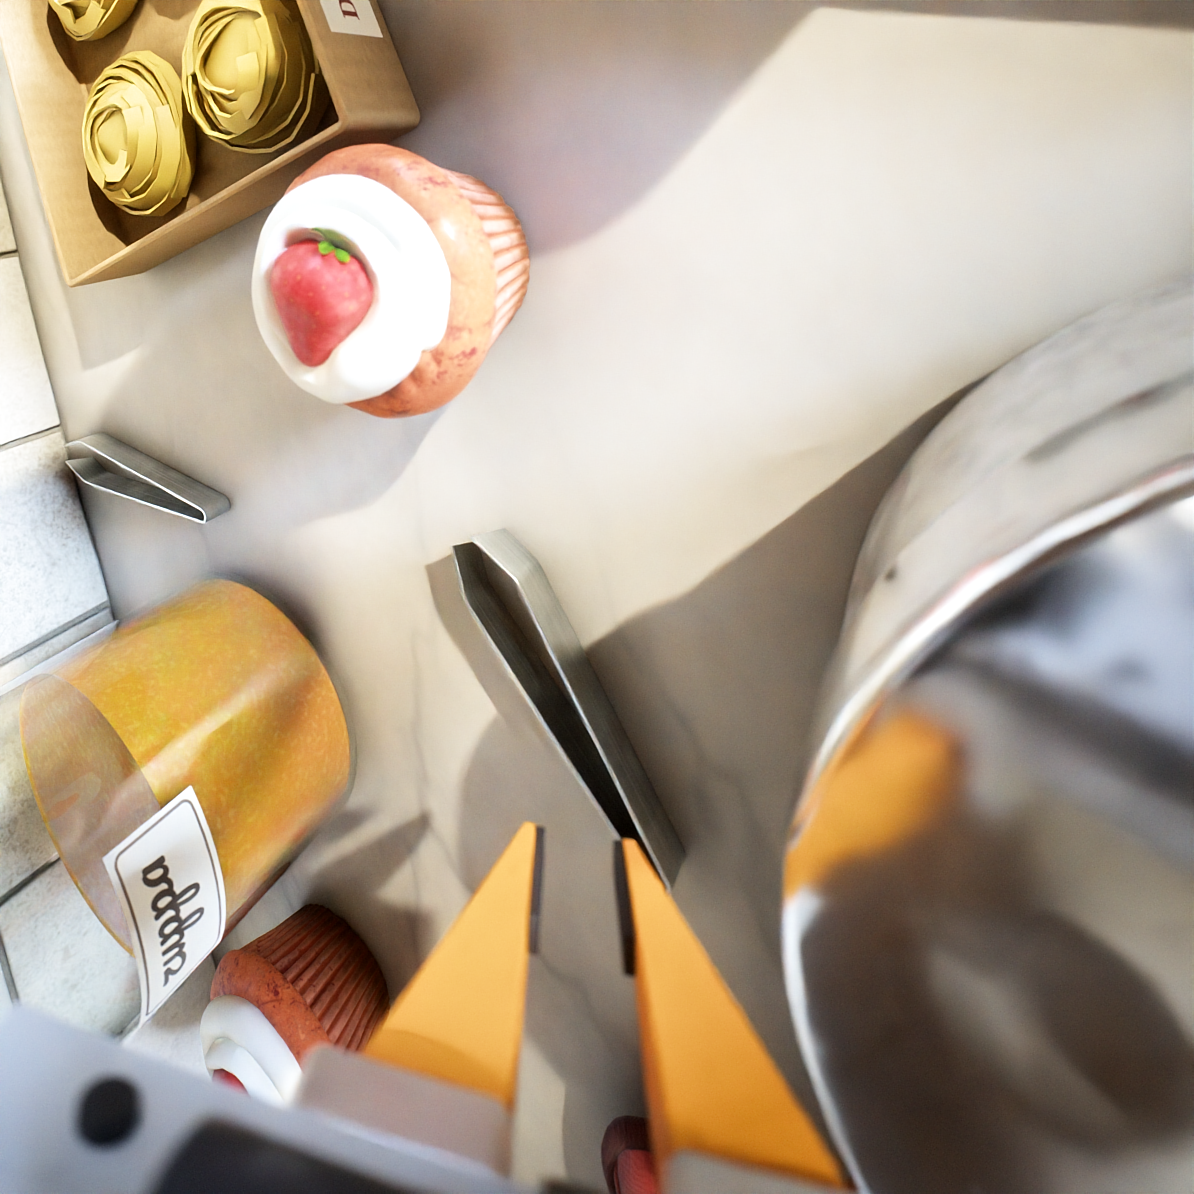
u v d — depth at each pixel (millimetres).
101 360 378
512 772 240
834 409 170
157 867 209
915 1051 92
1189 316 107
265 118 253
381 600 271
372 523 270
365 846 291
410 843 274
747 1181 62
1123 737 76
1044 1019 82
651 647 205
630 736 211
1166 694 73
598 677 217
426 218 181
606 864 220
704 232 186
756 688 186
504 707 240
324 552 288
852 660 105
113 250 337
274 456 301
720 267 185
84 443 371
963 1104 88
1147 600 75
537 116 213
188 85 274
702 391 190
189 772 232
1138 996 75
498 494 234
